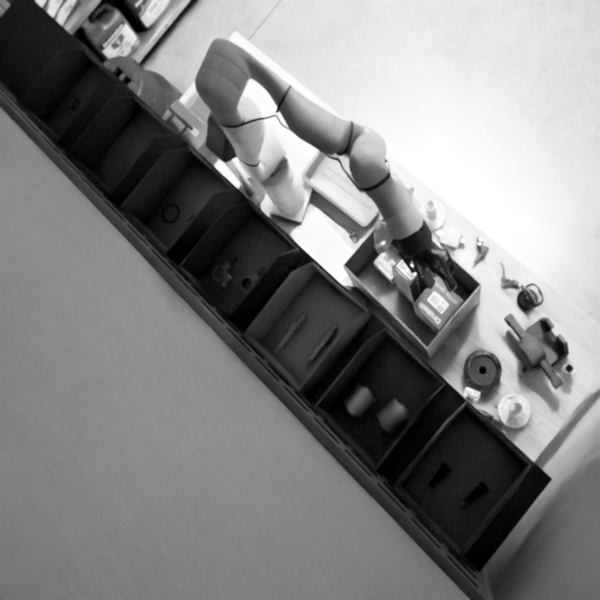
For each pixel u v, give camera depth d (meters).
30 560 0.191
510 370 1.676
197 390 0.550
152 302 0.734
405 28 2.969
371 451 1.060
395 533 0.763
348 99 2.958
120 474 0.290
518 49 2.821
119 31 2.996
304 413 0.899
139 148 1.289
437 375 1.065
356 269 1.772
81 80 1.359
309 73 3.033
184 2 3.152
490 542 0.994
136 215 1.222
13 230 0.498
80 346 0.395
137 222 1.161
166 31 3.274
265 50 3.116
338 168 1.906
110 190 1.187
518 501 0.997
